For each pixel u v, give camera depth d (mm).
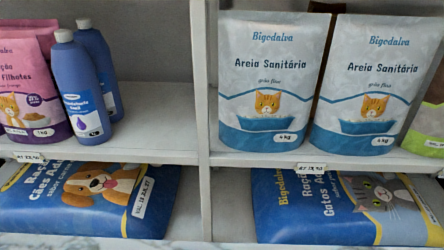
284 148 650
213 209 988
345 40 528
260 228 873
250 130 616
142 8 848
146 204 873
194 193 1047
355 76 550
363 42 525
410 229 804
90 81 588
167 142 681
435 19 507
